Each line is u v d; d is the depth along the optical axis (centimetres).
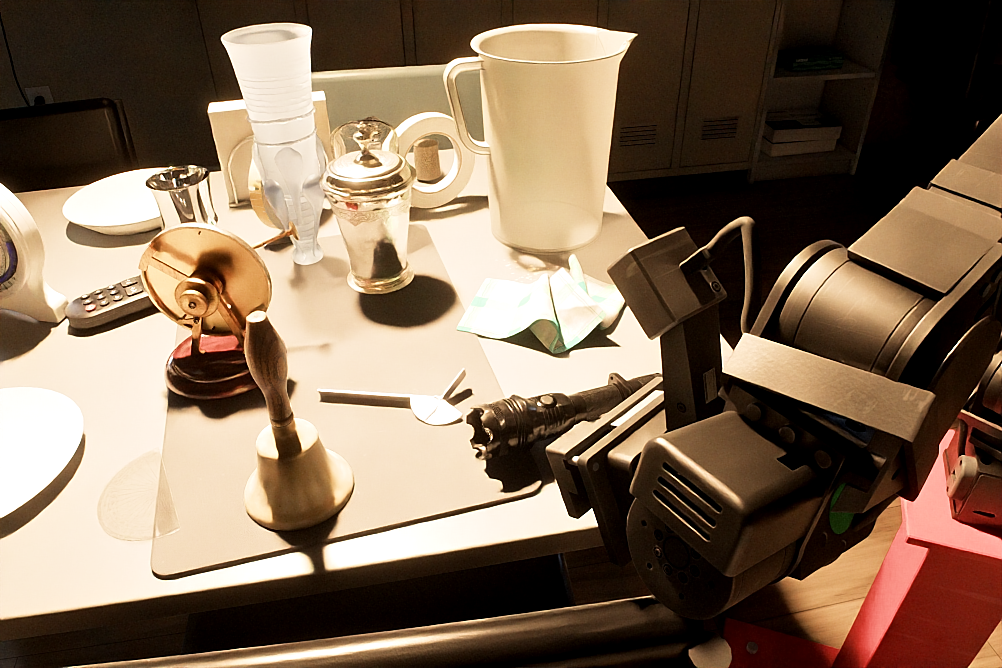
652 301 34.1
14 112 105.5
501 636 35.3
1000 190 29.7
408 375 66.0
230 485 55.3
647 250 34.5
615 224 90.3
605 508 37.9
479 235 88.5
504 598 77.6
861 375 27.2
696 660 35.2
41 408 62.5
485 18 218.3
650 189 265.5
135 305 74.5
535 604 76.9
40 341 71.9
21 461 57.8
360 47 216.3
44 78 237.1
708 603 28.6
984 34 200.9
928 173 260.3
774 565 29.1
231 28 206.2
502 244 86.5
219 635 74.2
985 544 66.1
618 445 37.9
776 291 30.3
